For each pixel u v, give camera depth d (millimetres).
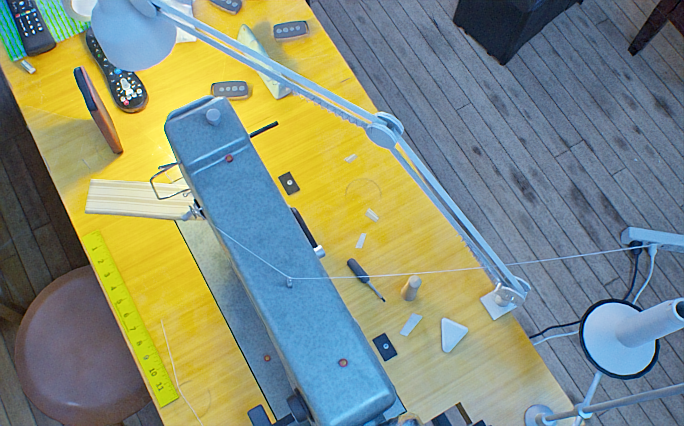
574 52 2160
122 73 1184
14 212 1920
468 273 1093
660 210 1971
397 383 1027
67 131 1167
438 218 1126
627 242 1915
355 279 1084
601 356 858
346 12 2195
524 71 2130
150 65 953
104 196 1125
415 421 793
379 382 793
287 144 1168
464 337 1055
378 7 2205
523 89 2106
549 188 1987
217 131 891
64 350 1320
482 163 2011
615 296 1874
